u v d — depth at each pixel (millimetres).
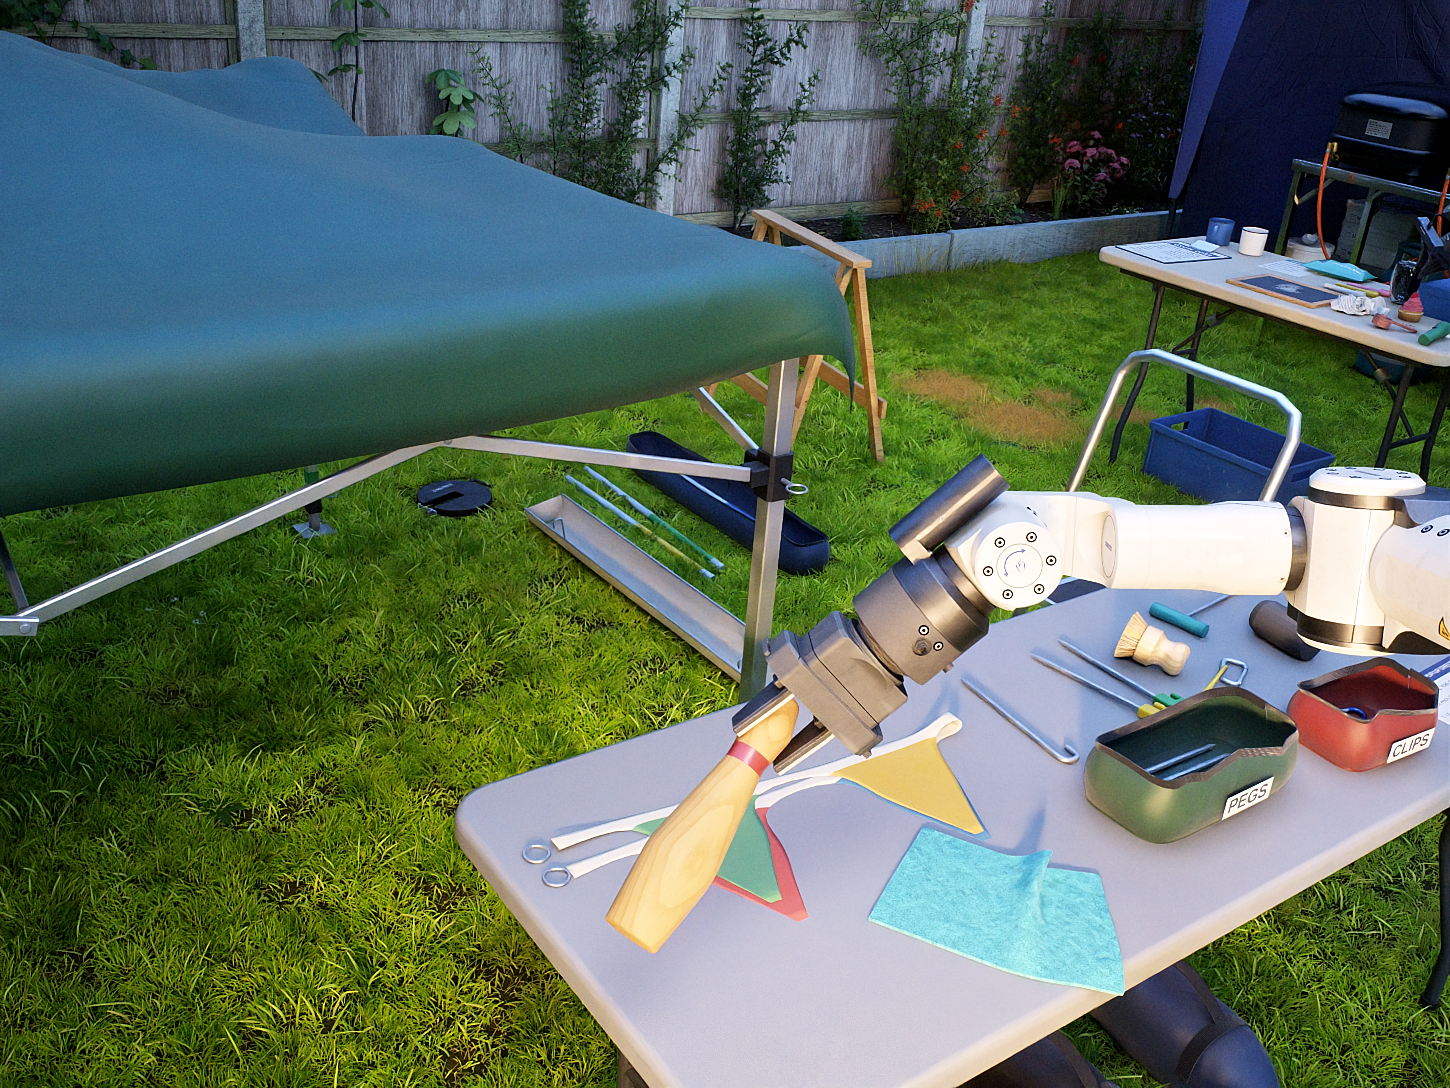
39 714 2919
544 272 1758
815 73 6890
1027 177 7800
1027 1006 1343
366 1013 2186
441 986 2278
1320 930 2609
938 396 5241
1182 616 2086
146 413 1400
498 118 5997
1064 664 1966
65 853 2512
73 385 1357
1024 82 7499
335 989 2286
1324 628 1008
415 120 5790
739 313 1791
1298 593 1038
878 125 7254
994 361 5744
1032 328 6249
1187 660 2005
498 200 2148
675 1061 1245
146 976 2259
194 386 1423
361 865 2564
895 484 4471
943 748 1744
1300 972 2505
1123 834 1609
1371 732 1738
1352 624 995
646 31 6241
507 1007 2279
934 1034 1300
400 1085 2094
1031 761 1733
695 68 6479
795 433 4382
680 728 1739
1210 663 2002
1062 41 7793
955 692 1872
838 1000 1330
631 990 1321
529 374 1645
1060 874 1526
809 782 1654
